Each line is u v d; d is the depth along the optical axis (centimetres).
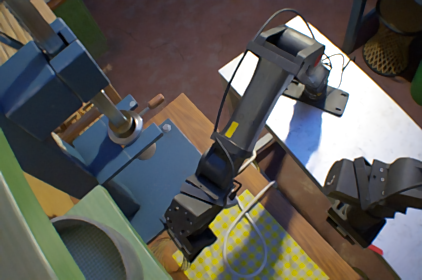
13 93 43.7
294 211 89.9
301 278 83.3
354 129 93.8
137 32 229.3
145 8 236.7
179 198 61.1
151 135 69.9
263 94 58.8
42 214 11.4
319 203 172.6
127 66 219.8
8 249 9.5
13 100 43.2
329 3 217.6
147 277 39.5
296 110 98.2
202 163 63.8
